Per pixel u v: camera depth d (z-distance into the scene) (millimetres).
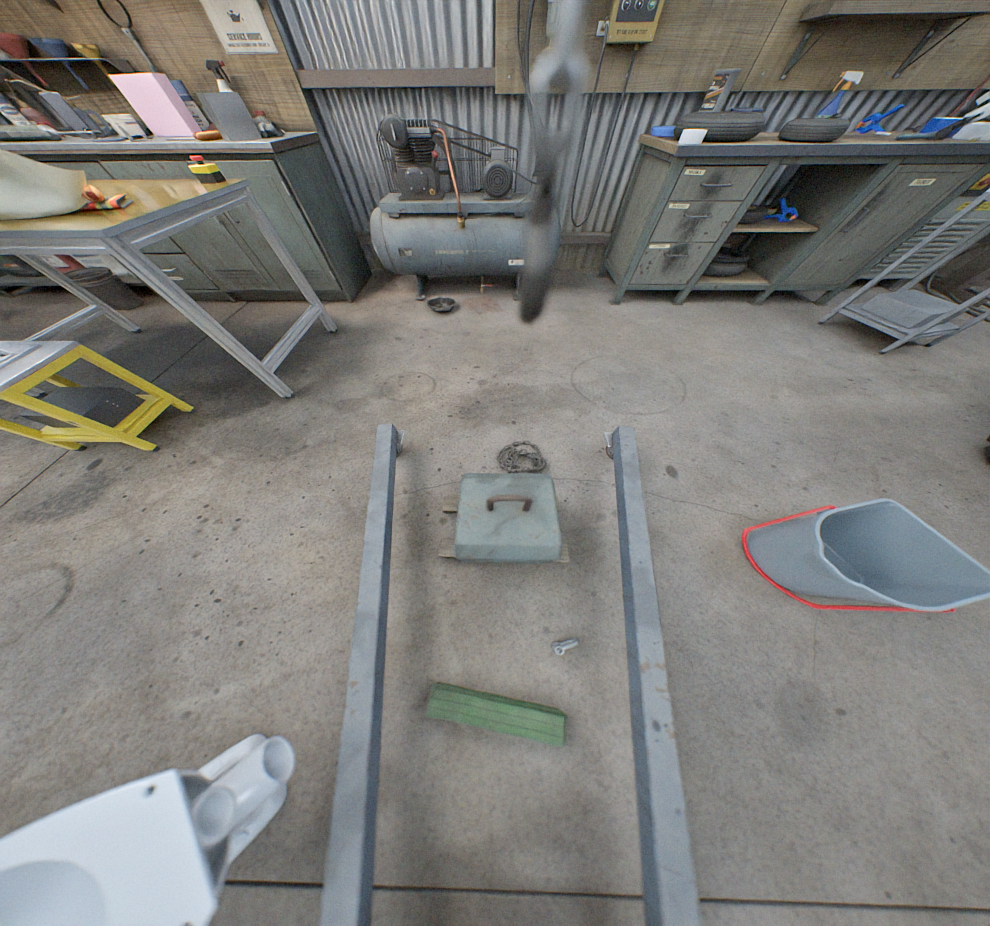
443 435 1263
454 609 837
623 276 1855
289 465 1166
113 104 1543
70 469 1161
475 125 1663
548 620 818
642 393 1430
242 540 971
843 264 1748
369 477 1127
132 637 799
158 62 1412
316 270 1831
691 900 437
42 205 773
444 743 665
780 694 715
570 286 2222
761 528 968
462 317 1926
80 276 1915
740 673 741
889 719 685
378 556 765
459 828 588
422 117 1640
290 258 1401
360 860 462
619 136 1693
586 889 542
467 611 834
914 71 1398
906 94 1528
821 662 754
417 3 1314
